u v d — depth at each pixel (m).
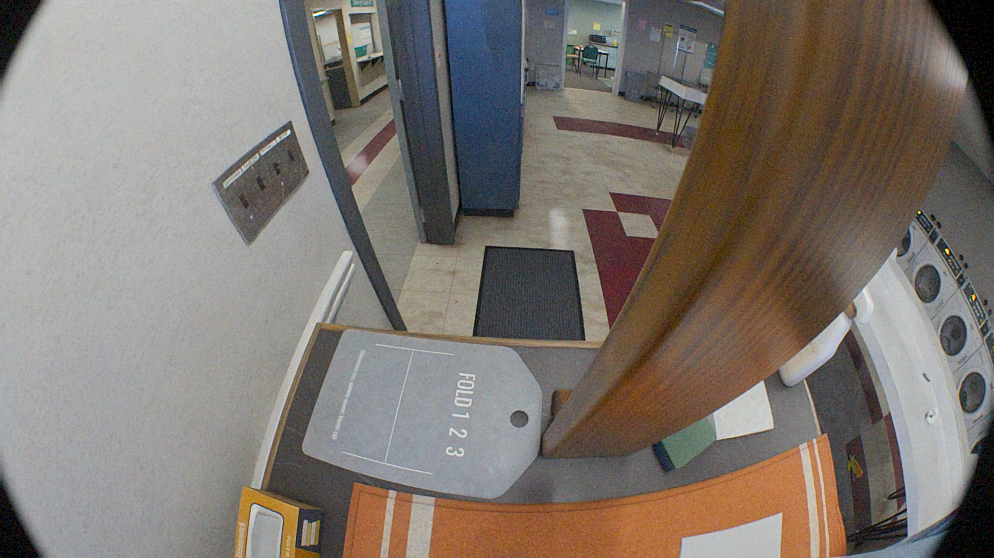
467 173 1.939
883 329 0.437
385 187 2.591
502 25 1.196
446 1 1.099
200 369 0.259
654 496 0.302
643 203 2.340
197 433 0.232
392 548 0.273
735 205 0.060
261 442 0.355
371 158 3.070
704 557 0.218
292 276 0.472
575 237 2.041
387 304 0.914
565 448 0.289
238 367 0.332
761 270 0.070
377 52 5.335
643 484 0.319
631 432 0.230
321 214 0.552
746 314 0.088
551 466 0.354
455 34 1.247
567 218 2.188
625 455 0.352
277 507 0.244
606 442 0.264
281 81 0.353
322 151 0.507
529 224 2.144
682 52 4.063
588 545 0.270
